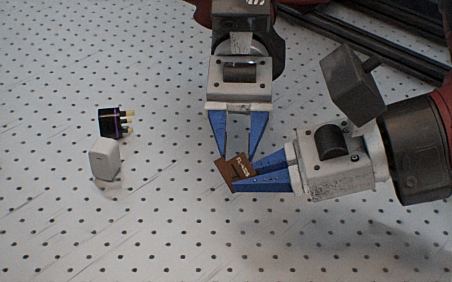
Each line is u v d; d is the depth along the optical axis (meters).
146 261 0.590
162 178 0.689
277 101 0.826
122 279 0.571
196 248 0.606
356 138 0.537
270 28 0.685
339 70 0.479
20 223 0.624
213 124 0.599
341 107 0.468
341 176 0.517
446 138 0.499
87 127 0.762
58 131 0.753
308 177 0.518
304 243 0.617
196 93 0.835
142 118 0.783
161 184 0.681
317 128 0.566
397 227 0.640
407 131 0.503
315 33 0.994
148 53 0.920
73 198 0.657
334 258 0.610
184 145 0.740
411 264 0.599
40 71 0.867
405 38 0.992
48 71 0.867
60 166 0.700
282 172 0.550
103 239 0.611
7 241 0.604
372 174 0.517
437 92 0.521
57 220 0.630
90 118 0.778
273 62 0.689
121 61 0.898
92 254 0.594
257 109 0.610
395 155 0.506
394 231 0.635
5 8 1.026
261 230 0.629
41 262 0.584
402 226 0.641
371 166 0.511
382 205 0.667
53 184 0.674
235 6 0.573
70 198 0.657
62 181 0.679
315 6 1.000
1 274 0.570
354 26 0.957
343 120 0.563
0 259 0.585
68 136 0.746
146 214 0.642
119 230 0.622
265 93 0.612
